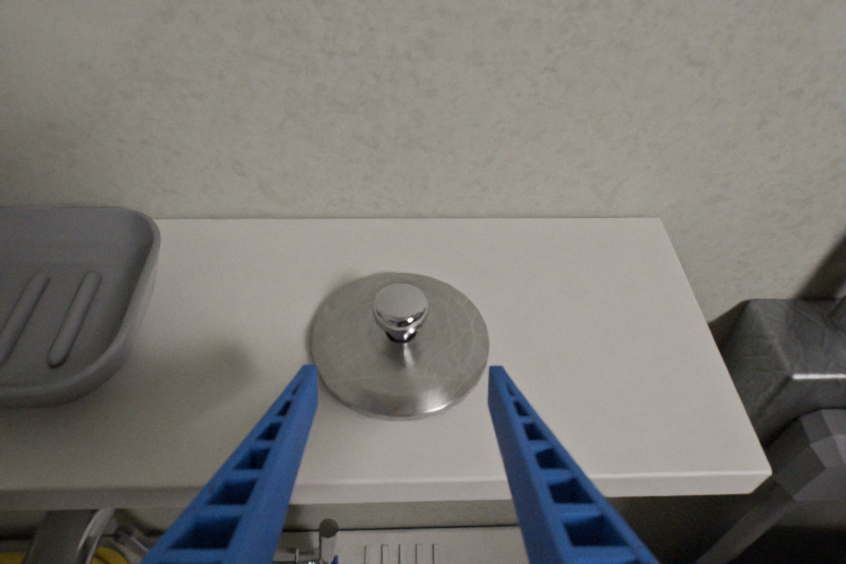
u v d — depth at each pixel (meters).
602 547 0.096
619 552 0.095
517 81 0.230
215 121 0.238
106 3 0.203
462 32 0.215
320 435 0.203
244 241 0.265
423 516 0.565
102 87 0.226
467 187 0.268
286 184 0.263
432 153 0.254
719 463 0.200
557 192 0.272
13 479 0.190
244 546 0.095
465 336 0.224
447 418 0.209
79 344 0.218
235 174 0.258
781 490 0.367
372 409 0.204
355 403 0.206
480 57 0.222
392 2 0.206
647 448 0.203
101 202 0.267
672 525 0.607
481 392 0.216
